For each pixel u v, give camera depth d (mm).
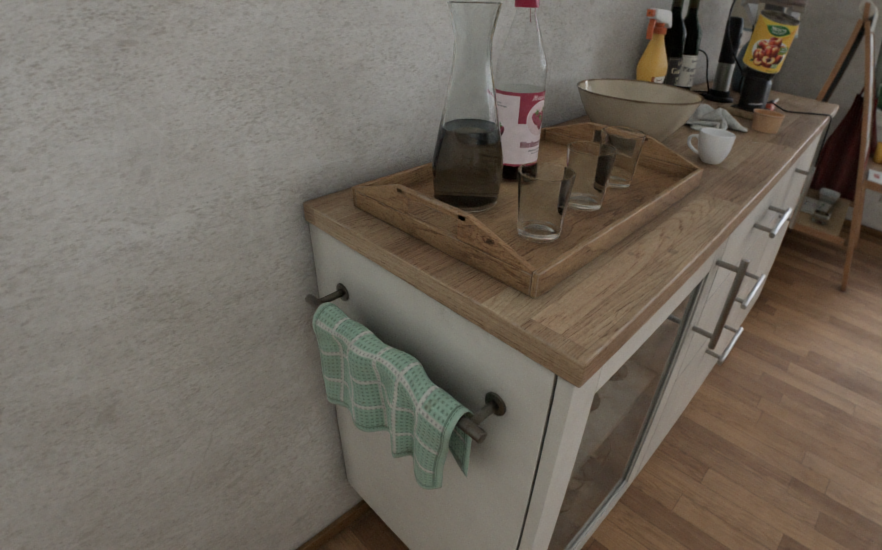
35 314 470
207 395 675
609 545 1023
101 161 467
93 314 518
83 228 478
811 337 1652
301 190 659
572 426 457
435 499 705
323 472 941
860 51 2154
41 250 454
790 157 893
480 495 599
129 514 646
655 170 773
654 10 999
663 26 1042
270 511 871
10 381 471
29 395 491
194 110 517
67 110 427
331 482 974
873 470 1132
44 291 470
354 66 642
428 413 486
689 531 1041
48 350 493
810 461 1185
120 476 615
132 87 462
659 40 1053
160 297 571
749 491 1122
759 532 1023
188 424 668
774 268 2087
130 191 500
